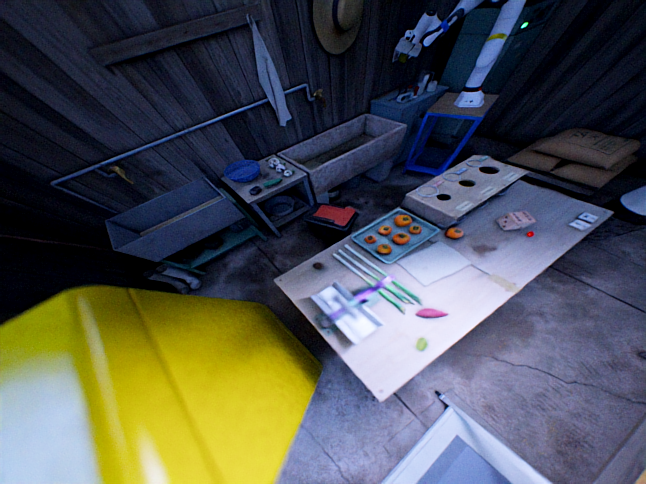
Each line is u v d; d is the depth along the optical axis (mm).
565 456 1010
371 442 1136
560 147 1754
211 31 968
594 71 1655
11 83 801
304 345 1471
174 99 1106
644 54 1456
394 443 1121
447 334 764
